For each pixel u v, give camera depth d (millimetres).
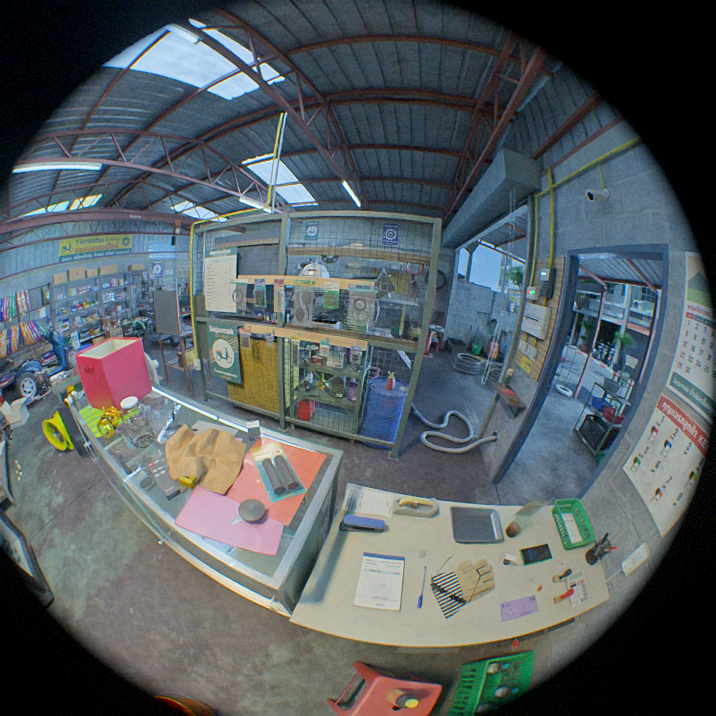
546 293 1146
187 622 475
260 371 2150
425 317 1488
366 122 1886
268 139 2318
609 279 2056
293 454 711
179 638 357
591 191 404
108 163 954
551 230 989
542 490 1391
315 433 2247
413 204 4076
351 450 2051
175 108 953
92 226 2883
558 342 1092
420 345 1565
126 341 832
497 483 1588
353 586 442
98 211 1979
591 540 306
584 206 585
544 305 1208
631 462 309
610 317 6783
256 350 2079
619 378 1705
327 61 773
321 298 3447
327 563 512
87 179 1368
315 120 1914
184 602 587
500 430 1726
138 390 823
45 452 935
